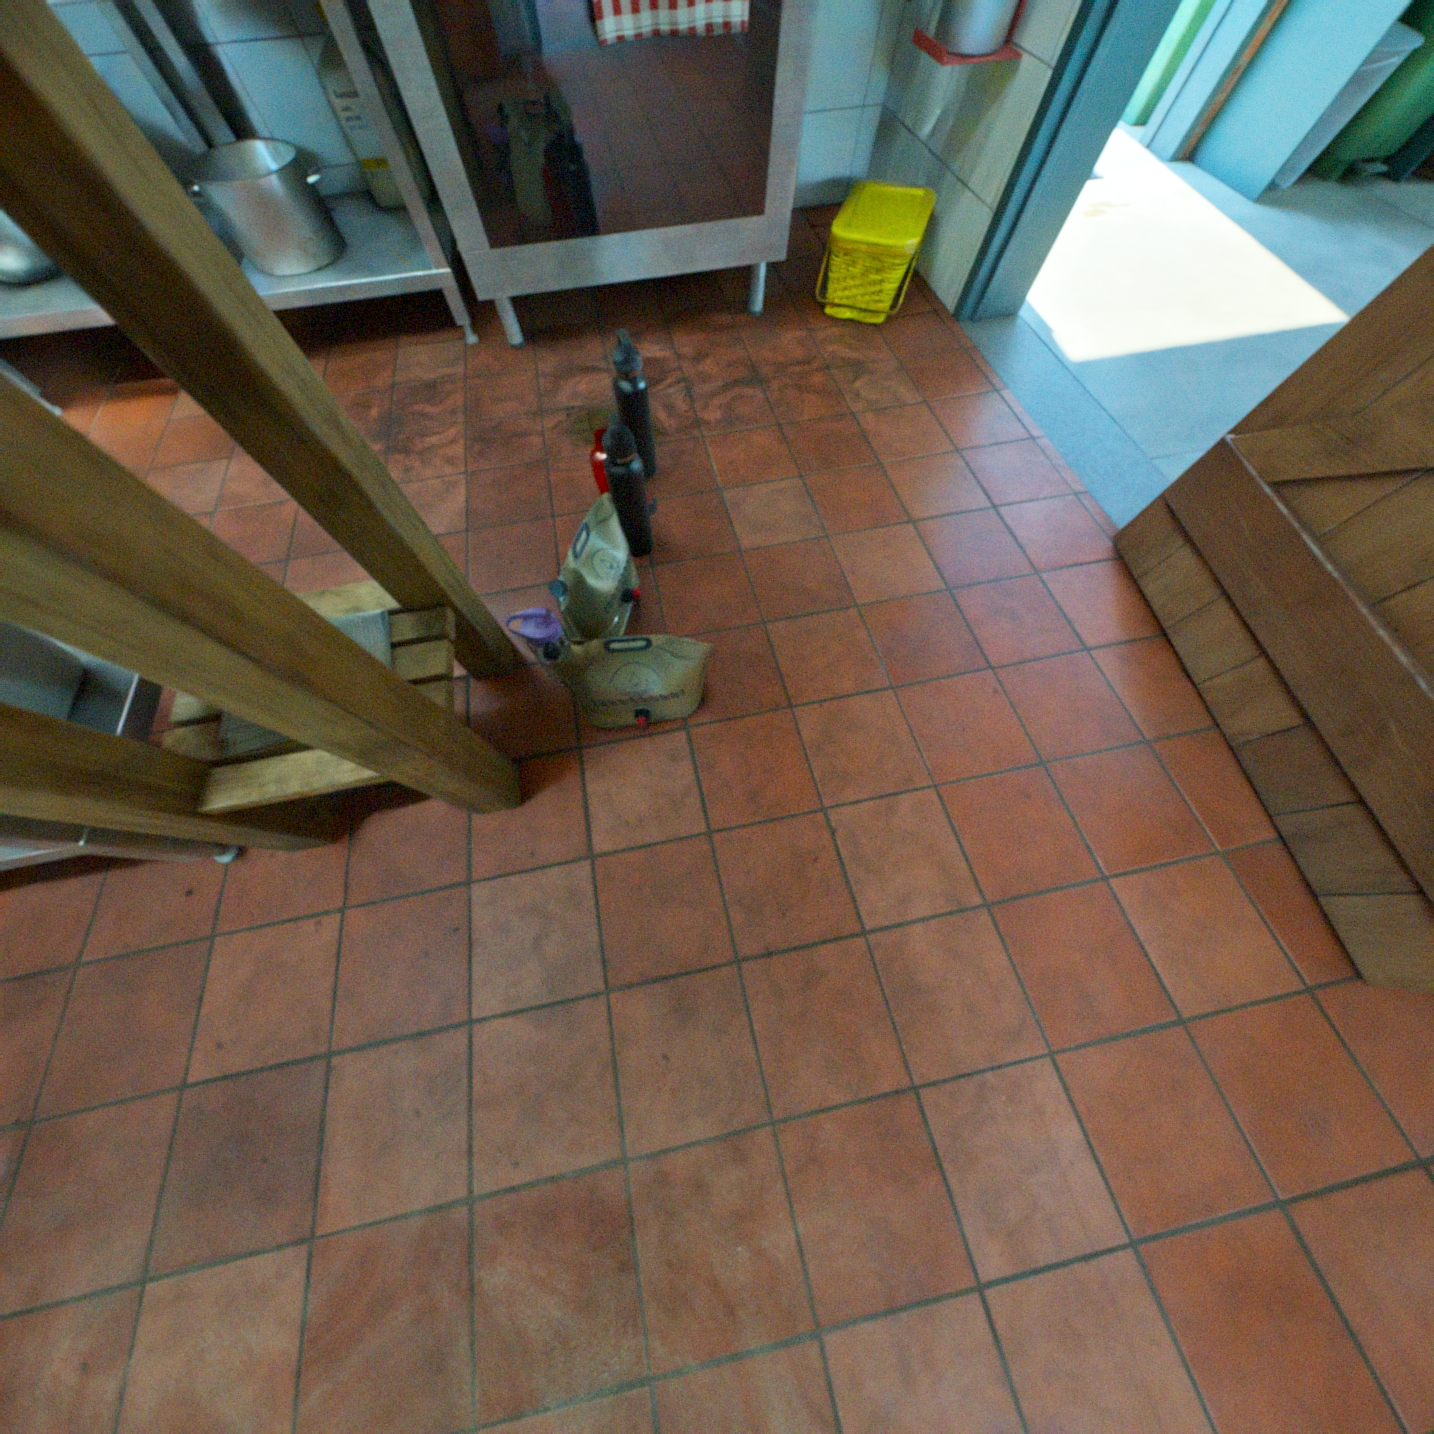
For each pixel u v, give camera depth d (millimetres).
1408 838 561
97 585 233
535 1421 485
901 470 1047
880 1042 613
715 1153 570
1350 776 608
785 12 830
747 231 1092
